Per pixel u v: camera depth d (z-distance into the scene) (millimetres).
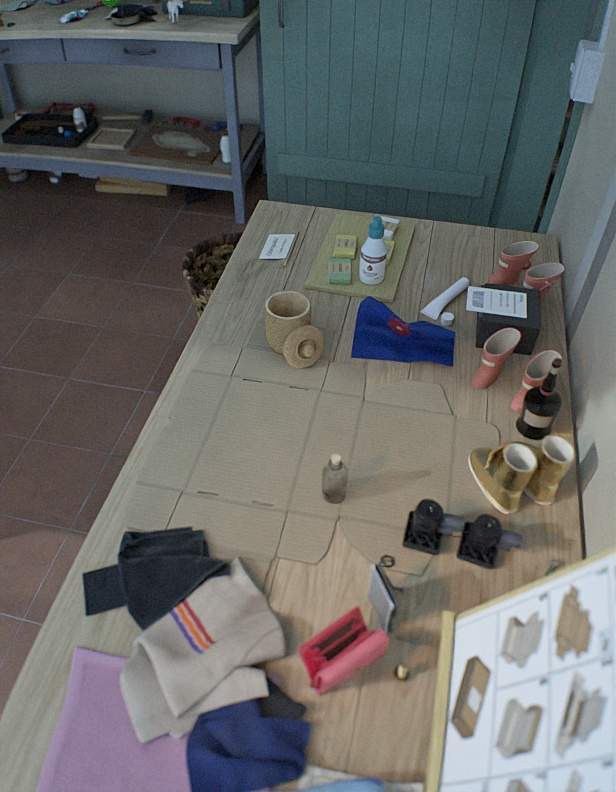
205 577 918
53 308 2660
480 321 1245
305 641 872
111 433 2209
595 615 654
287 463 1071
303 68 2568
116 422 2243
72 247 2956
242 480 1047
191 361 1241
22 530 1949
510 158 2697
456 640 846
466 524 978
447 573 941
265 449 1091
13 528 1954
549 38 2290
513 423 1138
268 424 1129
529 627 735
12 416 2259
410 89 2539
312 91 2630
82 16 2610
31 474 2091
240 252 1487
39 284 2769
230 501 1020
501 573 942
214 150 3051
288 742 770
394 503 1019
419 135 2670
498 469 973
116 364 2439
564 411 1157
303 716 807
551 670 671
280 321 1170
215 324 1315
